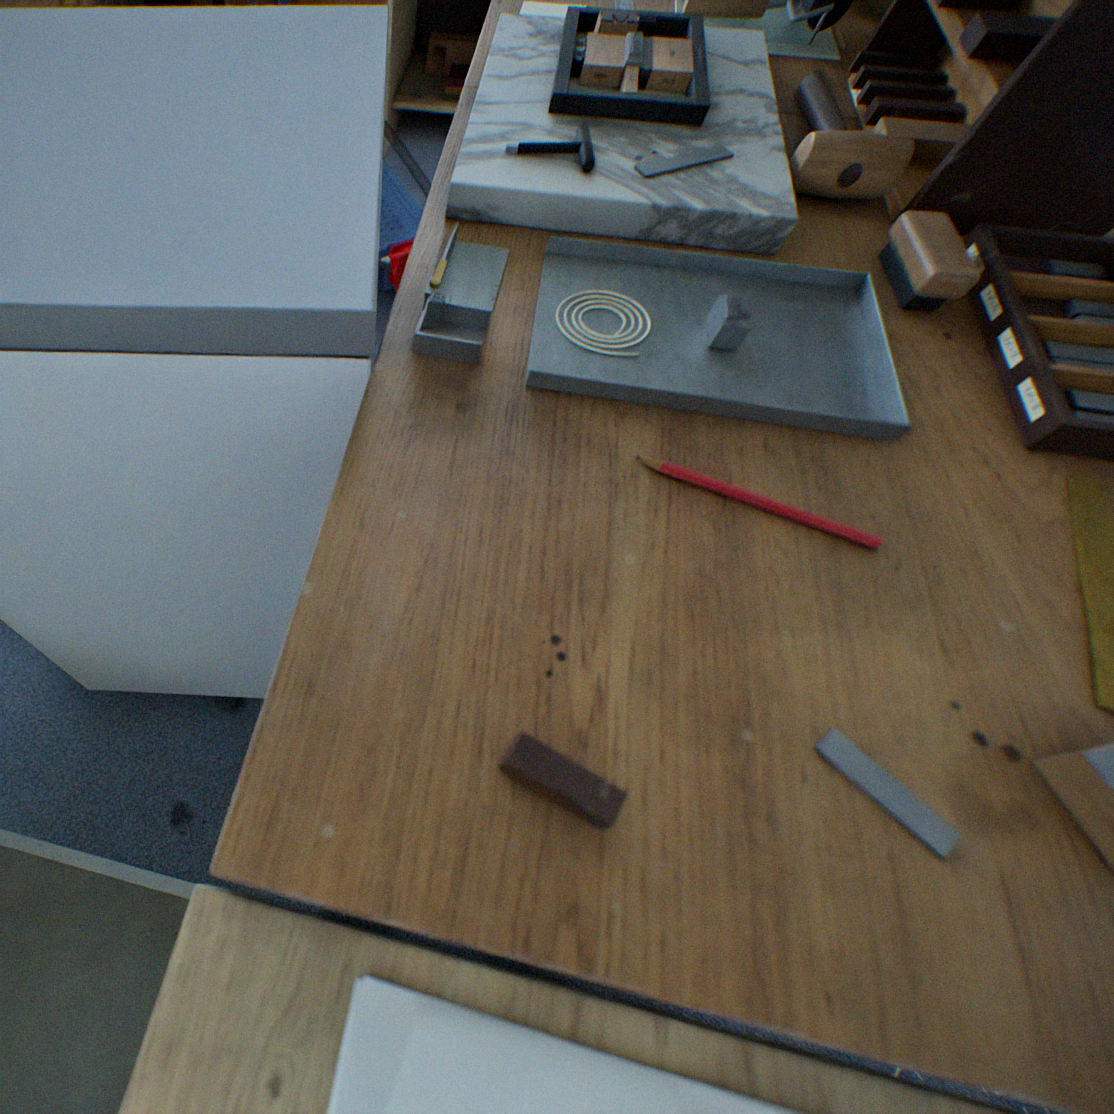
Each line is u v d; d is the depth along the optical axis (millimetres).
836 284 471
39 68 587
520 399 424
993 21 445
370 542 369
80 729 1242
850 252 495
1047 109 424
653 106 532
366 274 419
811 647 329
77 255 438
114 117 536
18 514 656
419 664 329
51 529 680
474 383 432
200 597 817
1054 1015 248
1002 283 435
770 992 254
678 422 410
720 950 262
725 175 499
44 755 1217
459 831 288
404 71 2297
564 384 420
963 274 425
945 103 551
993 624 333
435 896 275
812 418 397
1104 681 313
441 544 367
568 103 545
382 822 291
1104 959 257
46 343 441
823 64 654
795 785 294
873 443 397
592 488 384
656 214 488
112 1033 992
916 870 275
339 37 605
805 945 262
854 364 430
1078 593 340
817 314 457
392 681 325
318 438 518
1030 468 384
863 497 376
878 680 319
